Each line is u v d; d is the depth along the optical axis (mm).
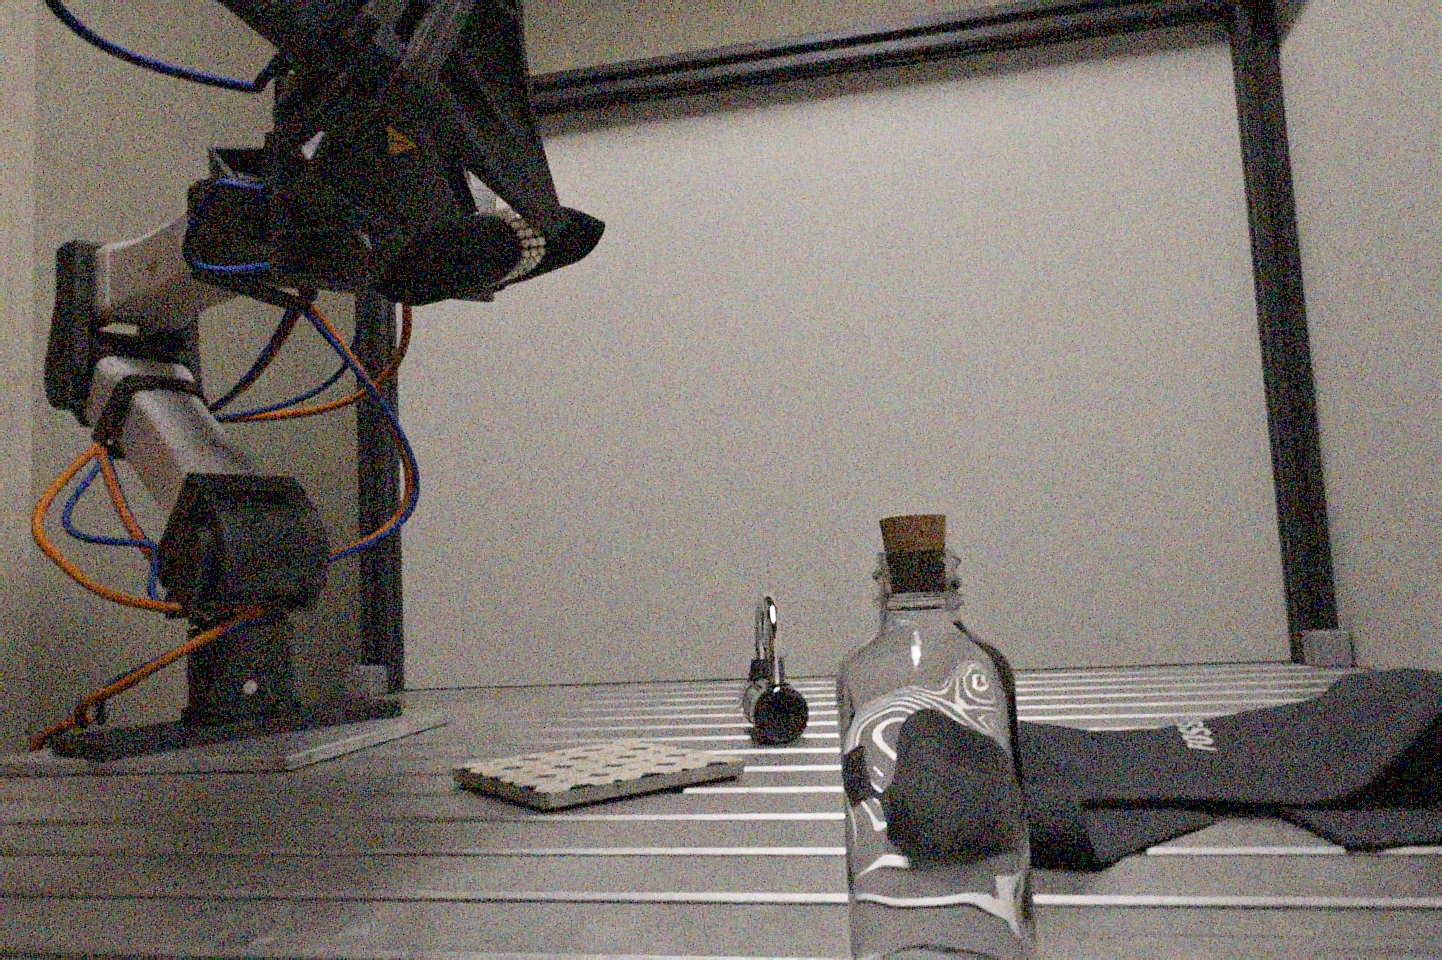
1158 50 964
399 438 771
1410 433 711
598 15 1557
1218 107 950
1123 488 940
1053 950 252
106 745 597
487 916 301
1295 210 903
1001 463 962
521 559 1047
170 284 738
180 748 627
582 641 1027
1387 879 293
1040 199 975
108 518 1083
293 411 858
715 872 334
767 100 1035
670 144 1051
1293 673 810
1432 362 672
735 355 1020
